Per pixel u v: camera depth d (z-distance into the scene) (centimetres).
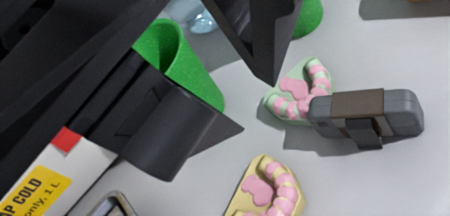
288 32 14.8
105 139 9.0
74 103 8.0
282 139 39.8
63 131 40.7
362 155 35.5
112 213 40.9
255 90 44.6
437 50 37.9
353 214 33.2
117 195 40.8
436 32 39.0
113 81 8.5
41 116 7.6
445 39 38.2
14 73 6.2
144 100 9.4
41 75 6.1
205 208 39.3
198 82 40.0
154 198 42.5
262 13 12.9
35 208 42.1
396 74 38.4
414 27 40.3
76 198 44.7
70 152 42.3
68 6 6.6
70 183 43.5
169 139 9.8
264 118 42.1
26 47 6.4
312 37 45.2
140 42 42.1
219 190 39.7
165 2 8.8
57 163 41.8
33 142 7.7
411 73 37.8
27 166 7.8
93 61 7.9
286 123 40.2
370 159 35.0
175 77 37.1
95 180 45.8
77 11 6.5
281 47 15.2
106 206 41.4
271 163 36.1
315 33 45.4
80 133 8.4
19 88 6.1
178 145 9.9
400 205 32.0
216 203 39.1
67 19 6.5
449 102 34.8
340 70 41.3
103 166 45.3
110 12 6.3
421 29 39.9
